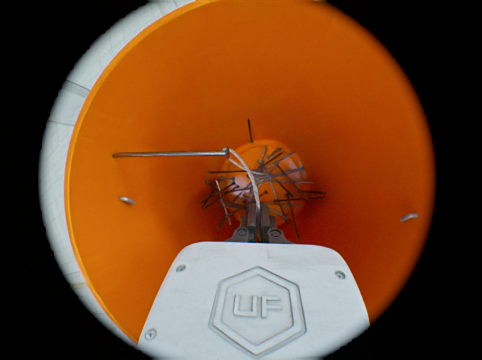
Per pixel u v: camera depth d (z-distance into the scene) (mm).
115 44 398
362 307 63
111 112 110
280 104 197
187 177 244
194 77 135
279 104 198
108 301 105
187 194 247
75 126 96
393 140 118
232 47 115
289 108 200
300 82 148
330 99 148
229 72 142
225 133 263
